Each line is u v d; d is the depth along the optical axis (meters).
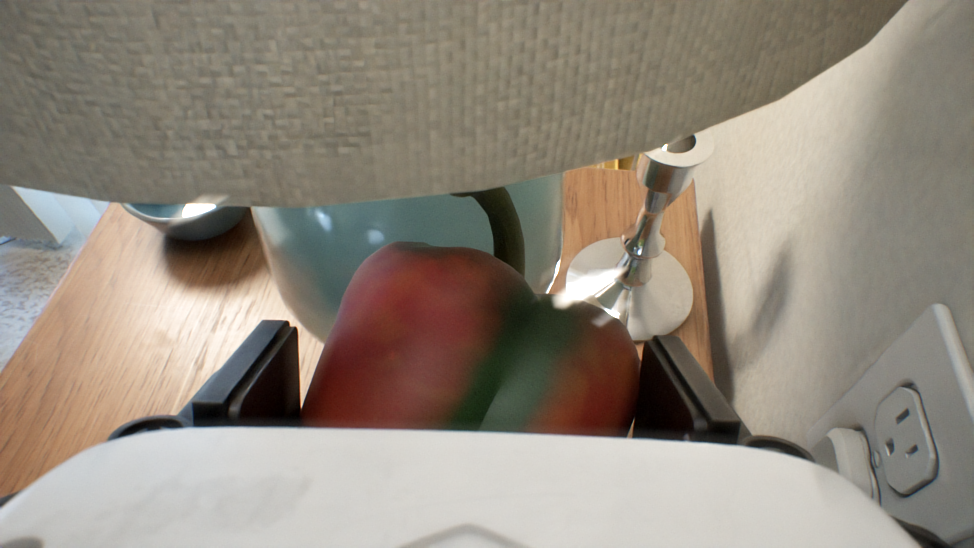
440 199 0.232
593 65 0.087
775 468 0.078
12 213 1.438
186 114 0.082
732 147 0.502
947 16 0.240
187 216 0.436
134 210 0.438
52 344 0.428
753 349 0.411
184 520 0.063
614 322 0.149
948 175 0.229
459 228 0.238
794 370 0.346
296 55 0.077
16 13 0.074
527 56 0.083
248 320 0.442
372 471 0.072
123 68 0.078
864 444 0.256
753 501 0.072
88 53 0.077
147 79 0.079
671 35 0.088
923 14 0.256
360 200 0.092
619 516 0.067
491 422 0.130
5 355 1.383
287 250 0.253
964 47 0.229
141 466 0.072
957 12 0.235
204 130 0.083
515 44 0.081
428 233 0.235
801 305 0.345
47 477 0.070
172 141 0.085
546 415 0.130
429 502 0.067
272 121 0.082
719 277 0.501
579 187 0.523
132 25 0.074
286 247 0.252
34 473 0.378
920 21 0.257
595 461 0.076
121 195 0.090
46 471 0.378
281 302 0.451
